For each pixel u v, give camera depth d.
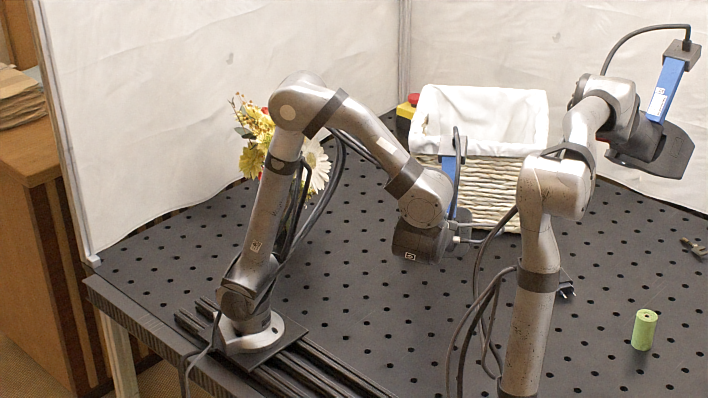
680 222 1.789
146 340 1.554
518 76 1.999
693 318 1.529
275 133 1.252
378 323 1.527
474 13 2.018
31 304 2.364
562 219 1.804
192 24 1.696
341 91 1.181
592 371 1.419
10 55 3.484
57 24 1.492
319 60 2.011
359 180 1.949
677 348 1.464
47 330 2.355
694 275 1.636
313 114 1.176
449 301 1.577
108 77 1.616
